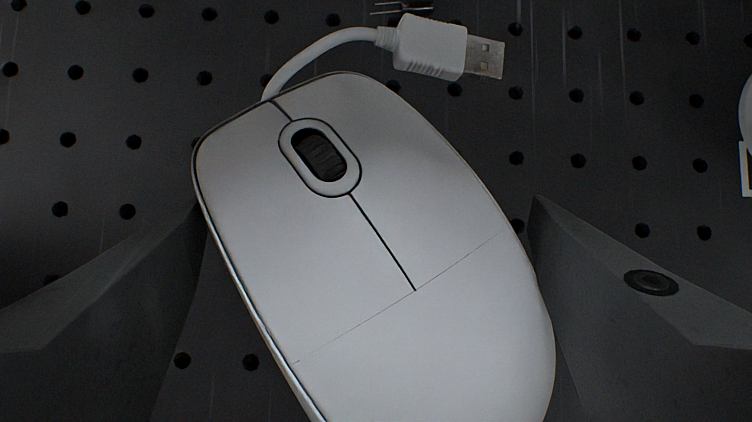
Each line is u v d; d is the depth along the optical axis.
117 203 0.404
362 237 0.111
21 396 0.070
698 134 0.431
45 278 0.395
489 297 0.113
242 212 0.114
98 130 0.411
